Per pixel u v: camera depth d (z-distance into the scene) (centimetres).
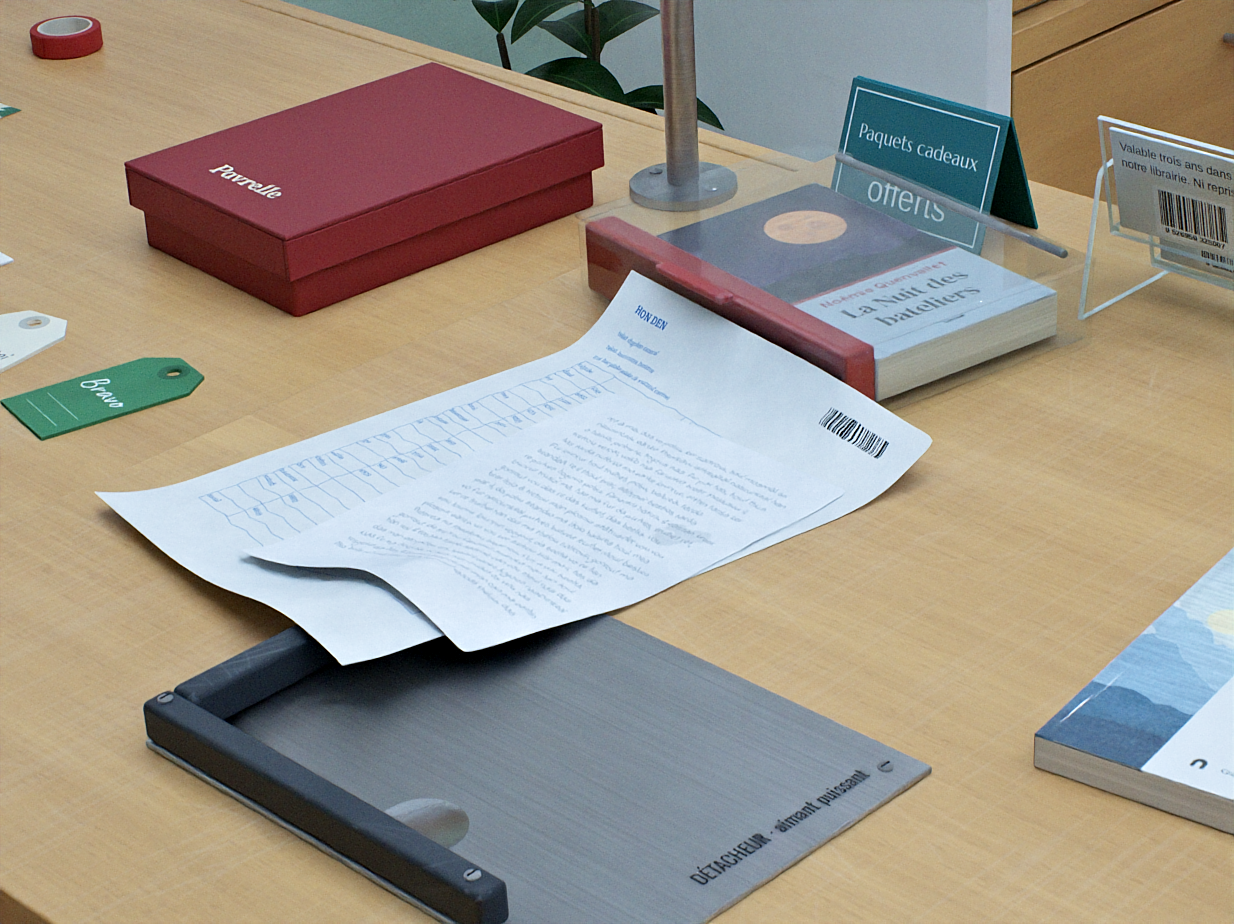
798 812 99.1
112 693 108.9
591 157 153.1
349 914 95.6
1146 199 131.3
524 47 326.7
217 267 148.2
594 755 103.0
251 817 101.0
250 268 145.6
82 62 180.3
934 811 99.3
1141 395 127.2
